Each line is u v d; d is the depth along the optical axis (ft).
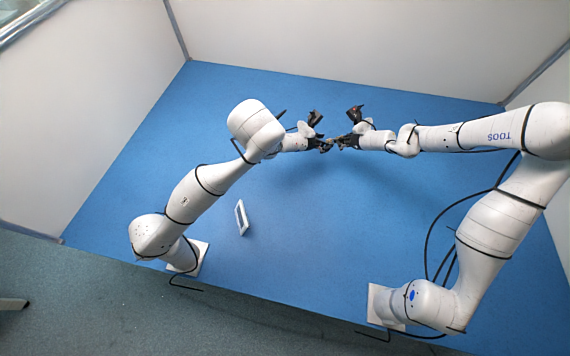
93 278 4.878
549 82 3.434
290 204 3.236
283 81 4.571
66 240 2.990
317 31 3.876
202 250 2.881
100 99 3.205
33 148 2.550
